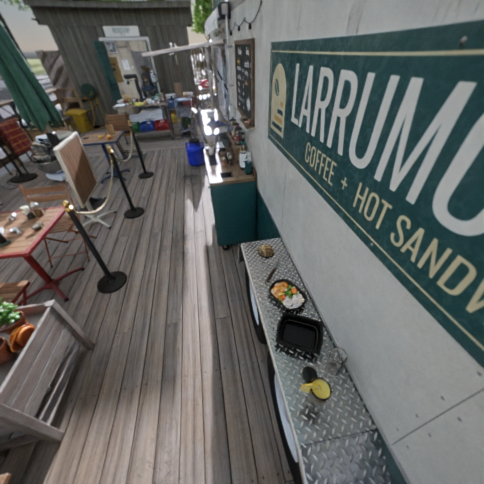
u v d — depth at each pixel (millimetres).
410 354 666
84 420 1601
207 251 2850
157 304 2287
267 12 1397
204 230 3177
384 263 699
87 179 3140
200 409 1605
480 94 423
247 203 2447
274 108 1472
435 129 501
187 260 2744
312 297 1311
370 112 672
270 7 1342
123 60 9389
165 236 3117
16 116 5046
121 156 5599
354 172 778
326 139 921
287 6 1130
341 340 1052
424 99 516
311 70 964
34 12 6287
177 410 1607
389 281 701
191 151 4693
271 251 1626
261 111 1801
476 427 529
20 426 1287
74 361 1765
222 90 4303
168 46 7008
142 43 9186
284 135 1367
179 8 6588
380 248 707
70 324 1730
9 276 2684
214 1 3676
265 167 1922
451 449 599
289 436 1345
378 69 627
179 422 1557
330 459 857
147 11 6529
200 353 1928
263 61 1586
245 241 2764
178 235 3119
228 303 2259
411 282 613
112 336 2050
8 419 1217
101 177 4704
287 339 1157
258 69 1725
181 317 2163
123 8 6437
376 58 630
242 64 2151
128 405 1647
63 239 3173
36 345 1421
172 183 4338
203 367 1813
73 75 7082
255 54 1749
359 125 723
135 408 1631
